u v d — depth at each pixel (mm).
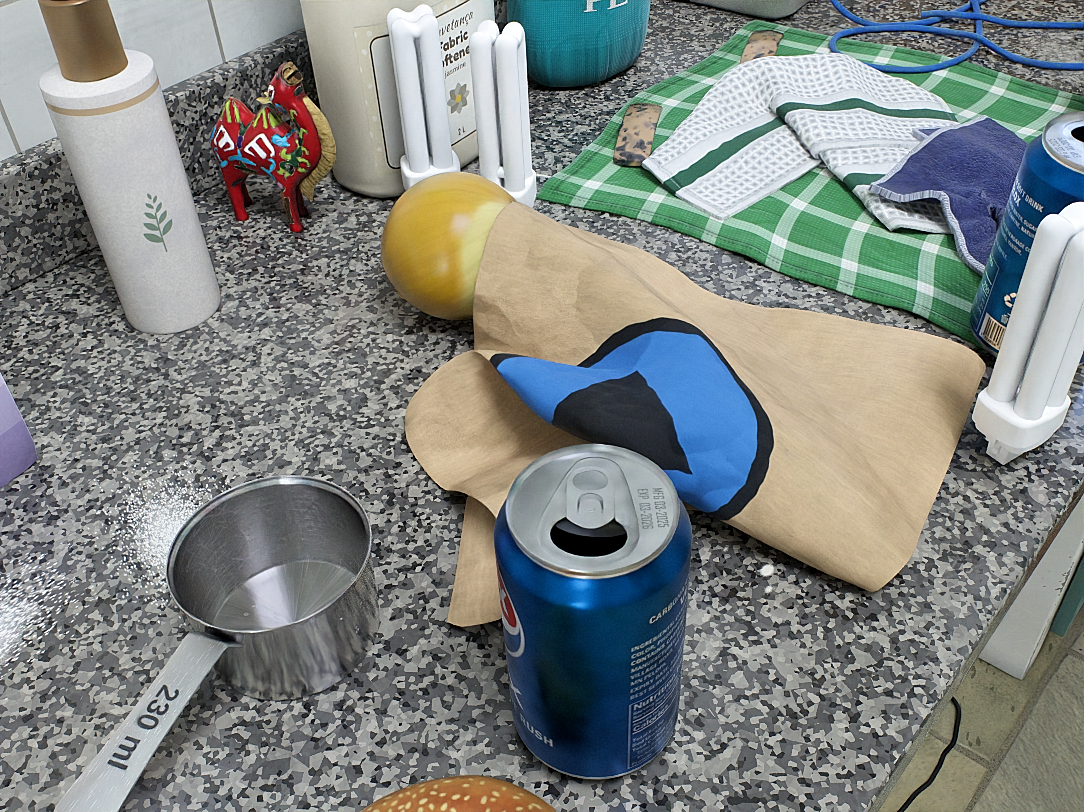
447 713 424
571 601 326
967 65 821
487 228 561
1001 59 830
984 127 717
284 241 682
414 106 636
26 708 434
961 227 638
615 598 325
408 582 474
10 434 520
